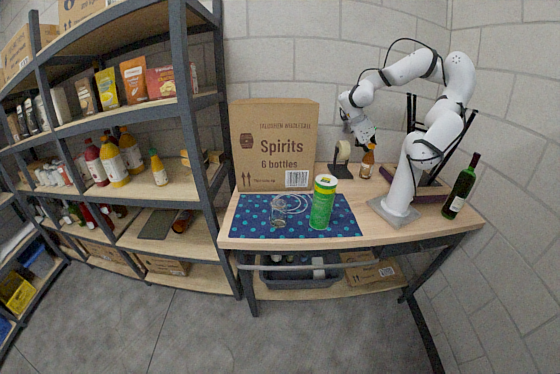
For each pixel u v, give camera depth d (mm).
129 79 537
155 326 897
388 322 915
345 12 619
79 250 1069
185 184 746
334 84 817
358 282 1058
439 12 524
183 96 459
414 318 886
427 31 600
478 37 418
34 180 753
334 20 647
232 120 620
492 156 498
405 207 581
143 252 888
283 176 745
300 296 1029
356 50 715
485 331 368
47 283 826
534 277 237
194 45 717
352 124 736
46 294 793
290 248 550
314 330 948
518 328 222
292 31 688
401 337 802
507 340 244
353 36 680
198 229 1045
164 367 676
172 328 910
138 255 1037
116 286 1096
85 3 282
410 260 1083
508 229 402
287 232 572
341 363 742
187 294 1153
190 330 920
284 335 930
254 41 717
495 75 404
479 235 556
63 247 1183
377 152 1000
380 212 620
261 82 825
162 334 860
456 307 590
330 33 683
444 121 350
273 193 771
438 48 637
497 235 454
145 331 849
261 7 627
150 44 676
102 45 540
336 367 725
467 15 421
